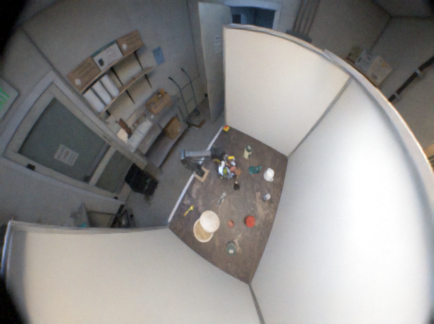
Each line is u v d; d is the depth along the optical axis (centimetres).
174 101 148.7
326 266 23.0
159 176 189.2
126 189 158.6
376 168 16.2
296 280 32.6
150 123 129.1
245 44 55.6
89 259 13.2
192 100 251.3
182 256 62.8
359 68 45.8
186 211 97.2
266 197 92.6
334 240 25.3
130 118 125.9
